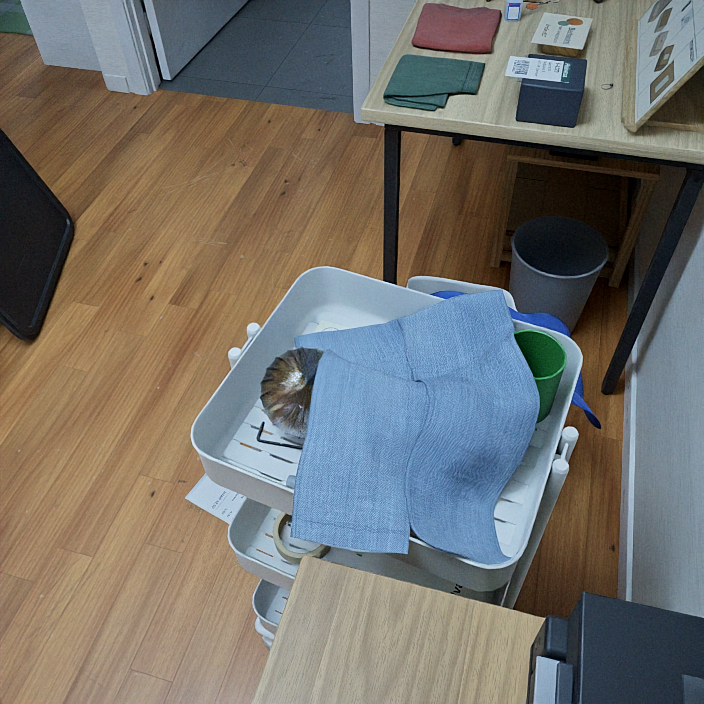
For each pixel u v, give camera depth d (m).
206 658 1.391
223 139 2.635
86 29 2.880
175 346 1.947
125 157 2.574
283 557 1.069
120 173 2.507
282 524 1.102
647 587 1.284
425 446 0.773
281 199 2.379
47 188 2.179
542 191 2.219
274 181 2.449
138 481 1.664
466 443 0.773
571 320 1.846
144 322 2.012
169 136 2.660
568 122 1.261
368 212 2.319
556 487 0.790
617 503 1.591
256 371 0.939
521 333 0.881
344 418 0.768
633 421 1.654
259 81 2.920
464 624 0.639
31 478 1.677
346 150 2.564
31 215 2.081
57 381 1.875
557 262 1.933
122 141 2.646
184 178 2.476
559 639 0.546
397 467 0.762
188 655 1.396
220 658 1.390
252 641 1.411
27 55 3.134
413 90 1.347
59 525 1.593
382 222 2.282
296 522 0.753
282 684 0.609
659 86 1.211
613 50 1.459
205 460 0.810
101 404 1.819
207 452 0.873
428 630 0.636
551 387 0.849
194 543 1.555
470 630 0.635
